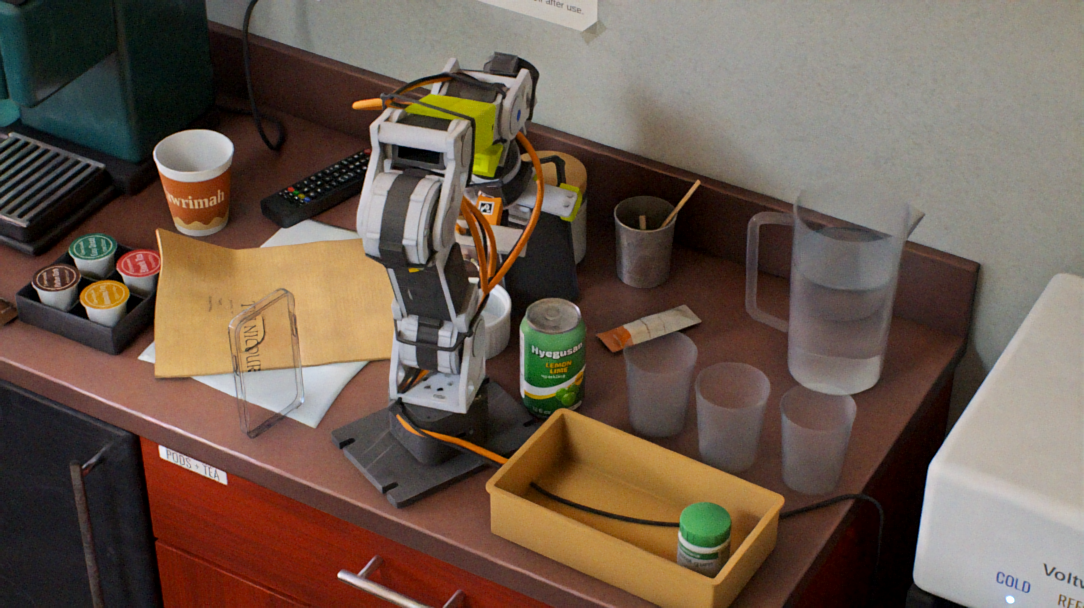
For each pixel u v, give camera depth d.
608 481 2.136
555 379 2.171
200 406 2.226
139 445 2.313
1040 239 2.228
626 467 2.121
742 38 2.281
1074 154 2.153
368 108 2.096
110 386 2.251
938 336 2.325
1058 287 2.161
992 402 2.020
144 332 2.322
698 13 2.292
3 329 2.325
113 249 2.360
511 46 2.447
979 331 2.330
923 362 2.290
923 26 2.162
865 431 2.202
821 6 2.210
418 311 2.068
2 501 2.485
